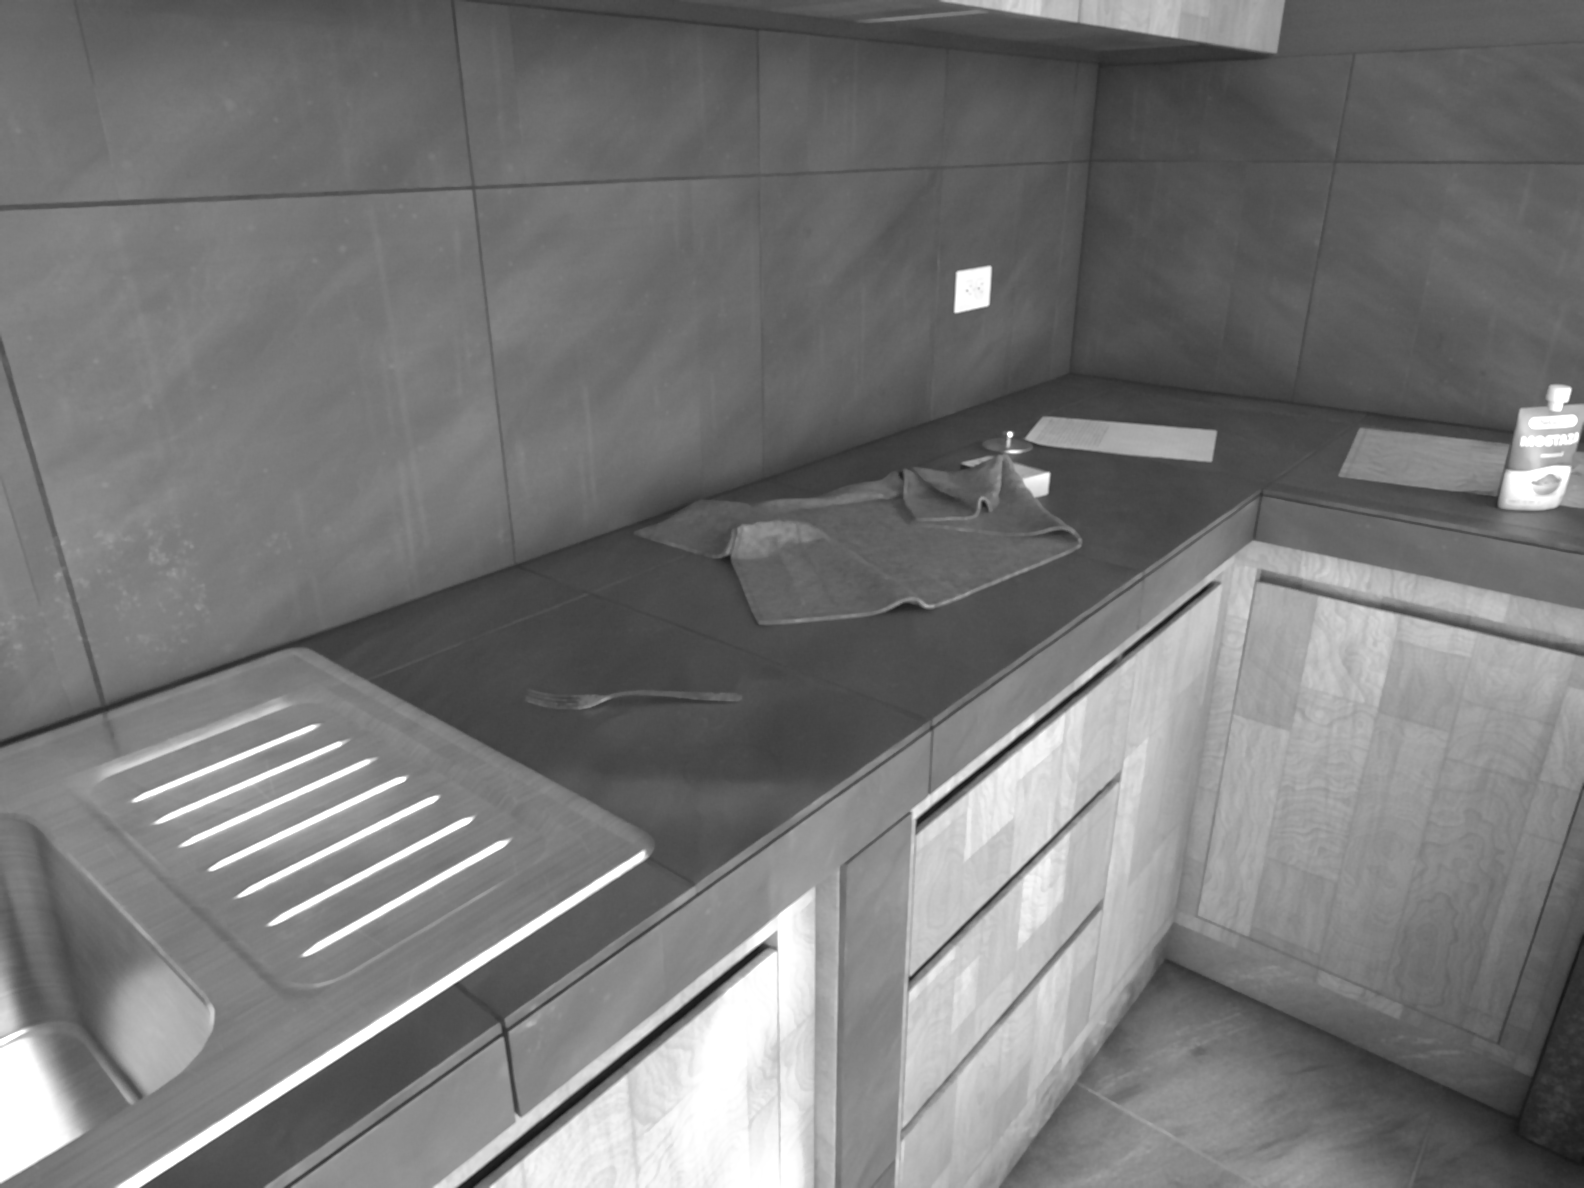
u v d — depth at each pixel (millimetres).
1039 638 1096
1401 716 1551
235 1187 526
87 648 953
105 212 881
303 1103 572
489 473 1233
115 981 767
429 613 1166
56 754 897
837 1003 953
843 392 1713
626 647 1084
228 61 923
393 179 1061
